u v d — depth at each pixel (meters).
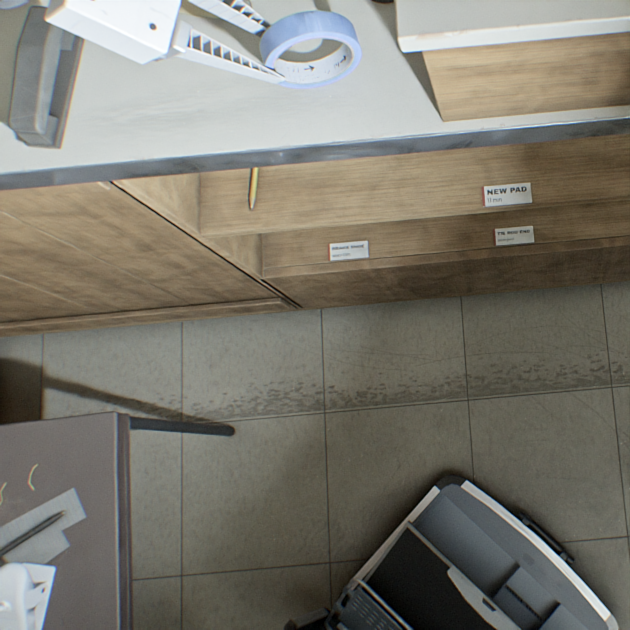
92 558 1.234
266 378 1.750
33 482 1.259
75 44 0.860
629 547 1.659
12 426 1.278
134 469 1.718
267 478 1.707
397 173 1.178
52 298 1.431
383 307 1.775
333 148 0.846
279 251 1.431
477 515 1.616
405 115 0.840
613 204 1.433
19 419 1.746
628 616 1.632
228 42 0.863
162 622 1.653
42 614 1.214
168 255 1.249
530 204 1.164
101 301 1.479
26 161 0.841
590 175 1.170
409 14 0.640
